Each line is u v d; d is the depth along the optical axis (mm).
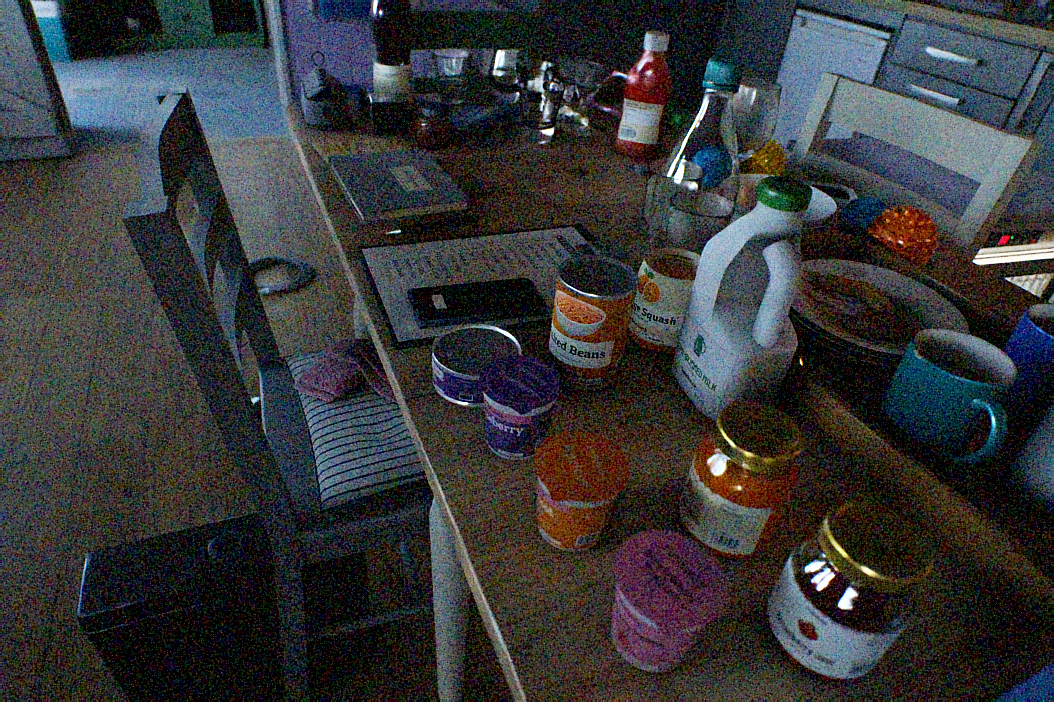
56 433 1551
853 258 878
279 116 3549
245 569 895
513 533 493
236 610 926
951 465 577
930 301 750
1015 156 941
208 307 622
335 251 2373
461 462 547
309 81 1219
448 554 827
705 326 589
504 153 1165
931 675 428
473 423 586
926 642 447
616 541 494
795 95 2798
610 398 629
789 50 2785
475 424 585
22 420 1578
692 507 484
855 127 1178
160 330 1910
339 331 1972
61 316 1930
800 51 2733
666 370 672
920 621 459
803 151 1258
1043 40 1907
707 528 477
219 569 892
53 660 1125
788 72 2810
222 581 884
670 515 519
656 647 391
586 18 2873
